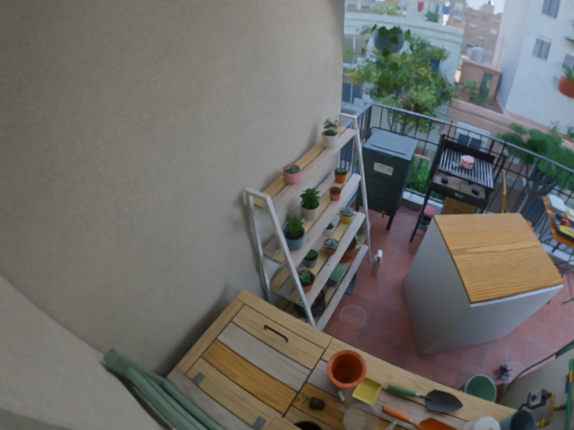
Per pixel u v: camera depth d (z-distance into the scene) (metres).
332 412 0.717
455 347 1.522
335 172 1.663
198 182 0.788
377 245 2.344
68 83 0.357
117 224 0.575
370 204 2.405
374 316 1.829
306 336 0.936
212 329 0.956
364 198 1.823
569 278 1.814
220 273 1.058
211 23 0.587
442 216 1.487
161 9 0.452
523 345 1.459
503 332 1.434
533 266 1.146
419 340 1.589
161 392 0.593
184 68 0.585
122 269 0.623
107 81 0.429
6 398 0.125
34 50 0.269
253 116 0.903
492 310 1.112
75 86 0.372
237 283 1.209
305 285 1.407
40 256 0.402
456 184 1.936
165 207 0.703
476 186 1.915
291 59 0.959
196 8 0.526
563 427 0.535
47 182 0.386
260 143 0.999
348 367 0.822
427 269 1.567
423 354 1.556
